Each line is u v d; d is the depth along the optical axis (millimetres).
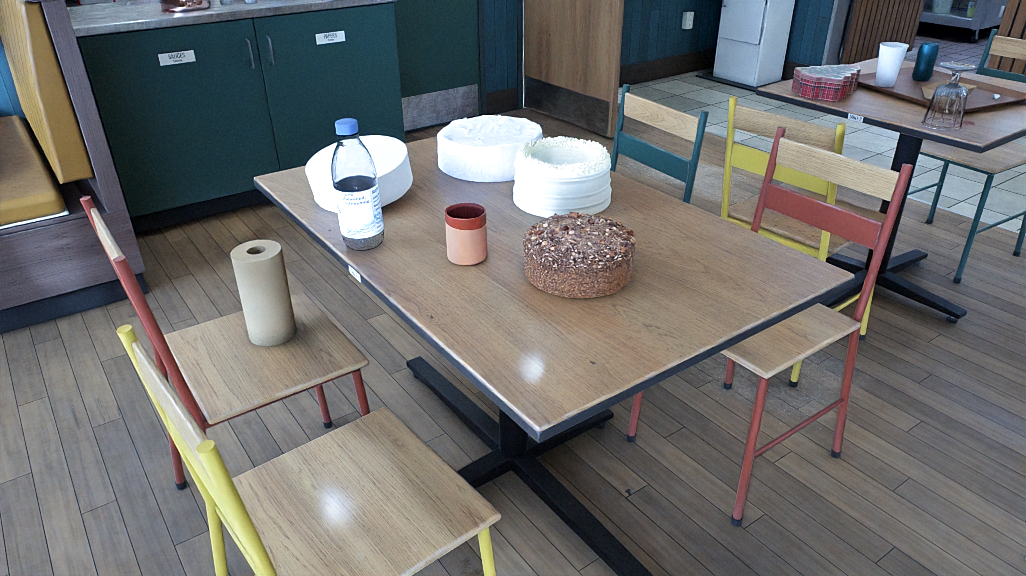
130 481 2002
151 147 3173
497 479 1994
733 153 2236
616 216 1657
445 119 4668
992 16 6435
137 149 3144
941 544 1796
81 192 2826
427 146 2077
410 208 1706
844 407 1964
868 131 4494
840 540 1808
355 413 2238
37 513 1908
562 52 4511
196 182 3341
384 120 3761
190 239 3288
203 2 3137
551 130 4576
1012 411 2222
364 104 3662
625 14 5183
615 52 4164
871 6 5213
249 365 1672
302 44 3367
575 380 1135
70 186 2825
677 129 2127
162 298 2843
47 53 2369
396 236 1578
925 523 1853
